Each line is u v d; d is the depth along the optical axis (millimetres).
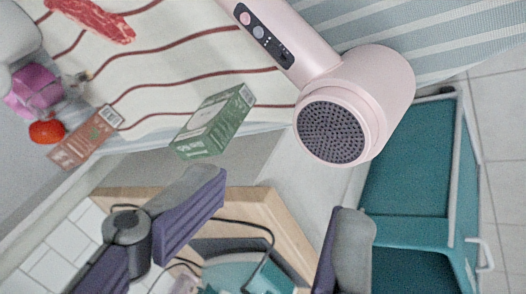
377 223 871
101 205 951
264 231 599
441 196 848
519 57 1036
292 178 694
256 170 616
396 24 263
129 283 80
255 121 416
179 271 1056
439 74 274
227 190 612
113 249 75
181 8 347
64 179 808
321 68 245
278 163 645
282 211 568
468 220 960
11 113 823
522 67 1051
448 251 730
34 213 741
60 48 502
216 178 107
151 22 380
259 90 376
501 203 1436
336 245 84
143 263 84
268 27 249
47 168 874
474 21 237
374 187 990
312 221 741
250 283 607
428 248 753
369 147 223
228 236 688
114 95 524
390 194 938
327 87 232
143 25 390
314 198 757
